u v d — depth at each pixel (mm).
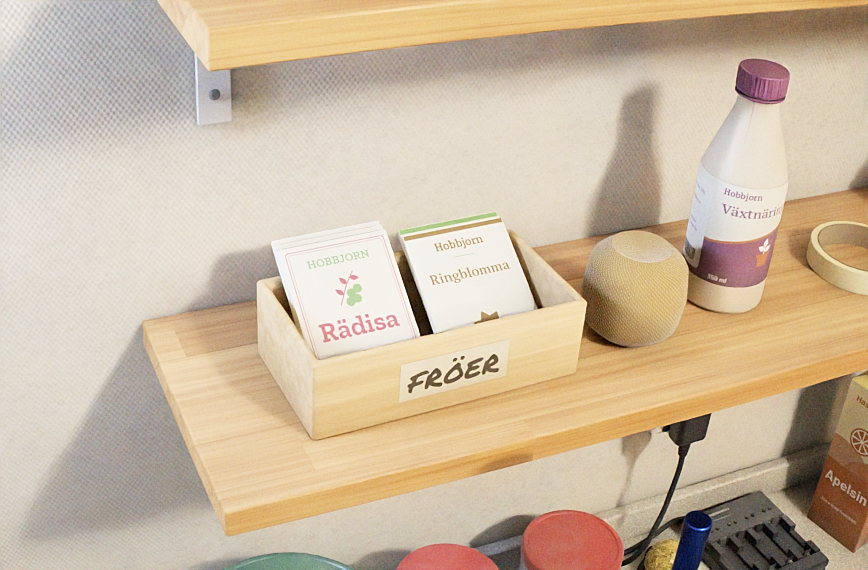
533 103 916
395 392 789
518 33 621
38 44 751
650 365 860
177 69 797
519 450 794
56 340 876
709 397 839
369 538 1112
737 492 1267
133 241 855
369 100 863
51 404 904
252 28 566
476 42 868
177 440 967
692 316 912
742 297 904
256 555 1071
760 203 857
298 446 780
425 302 842
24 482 934
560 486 1173
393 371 778
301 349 766
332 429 784
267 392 825
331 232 846
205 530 1032
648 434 1180
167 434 960
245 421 799
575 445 812
